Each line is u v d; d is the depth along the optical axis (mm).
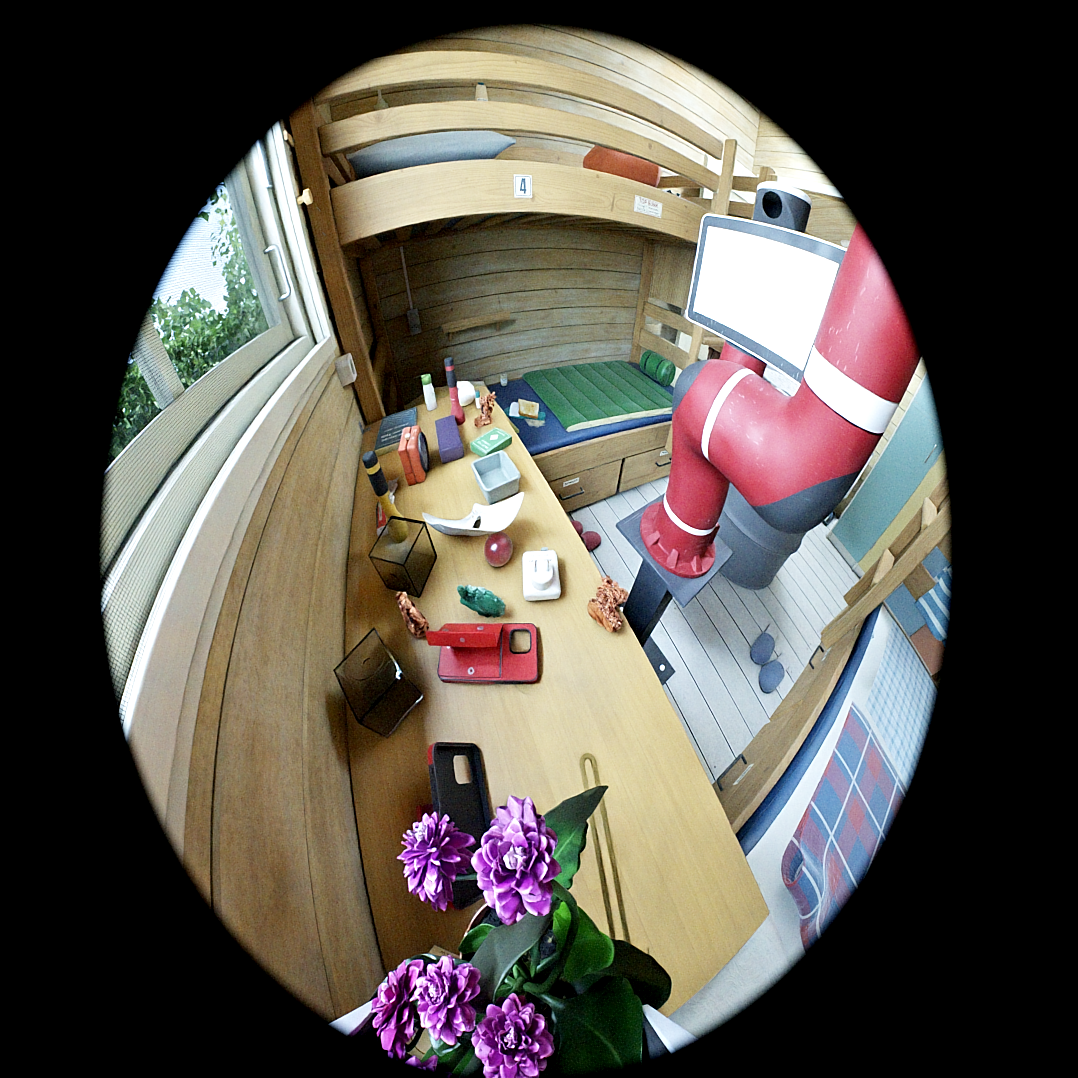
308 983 88
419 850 55
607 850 246
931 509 400
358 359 705
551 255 1418
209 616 136
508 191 572
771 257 217
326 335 484
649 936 183
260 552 244
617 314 1830
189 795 84
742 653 1092
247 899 88
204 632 128
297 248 345
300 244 341
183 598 104
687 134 507
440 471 643
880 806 318
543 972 59
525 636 406
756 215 208
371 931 185
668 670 1081
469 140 508
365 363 723
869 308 95
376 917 196
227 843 96
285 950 90
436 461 669
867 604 592
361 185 424
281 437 291
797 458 216
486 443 667
